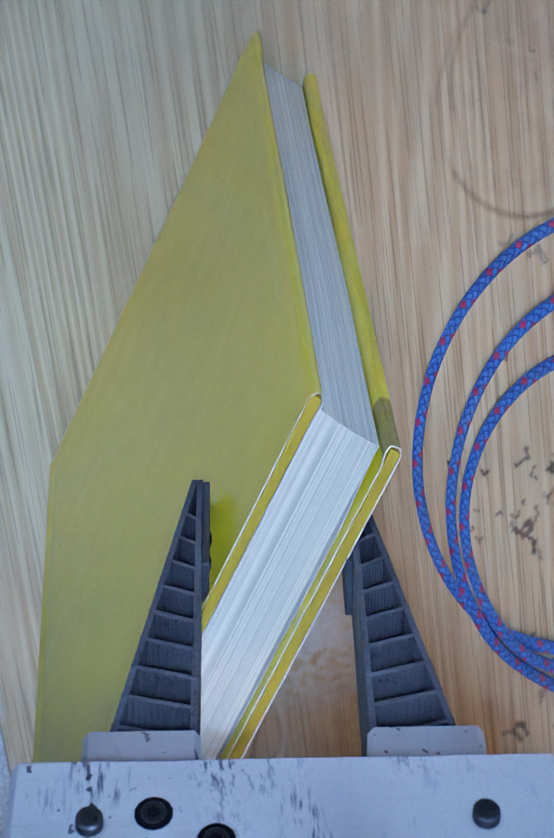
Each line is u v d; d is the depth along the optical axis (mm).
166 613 459
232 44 681
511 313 727
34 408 721
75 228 698
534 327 730
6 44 673
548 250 720
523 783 395
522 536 760
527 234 713
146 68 681
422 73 691
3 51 673
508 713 789
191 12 675
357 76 689
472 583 760
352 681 776
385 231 711
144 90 683
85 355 716
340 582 760
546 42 692
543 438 747
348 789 393
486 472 749
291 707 777
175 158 693
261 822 385
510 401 734
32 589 747
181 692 441
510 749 795
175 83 684
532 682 785
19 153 687
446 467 747
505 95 697
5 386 717
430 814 388
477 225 714
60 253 701
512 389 733
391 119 696
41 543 741
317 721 781
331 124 695
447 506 748
